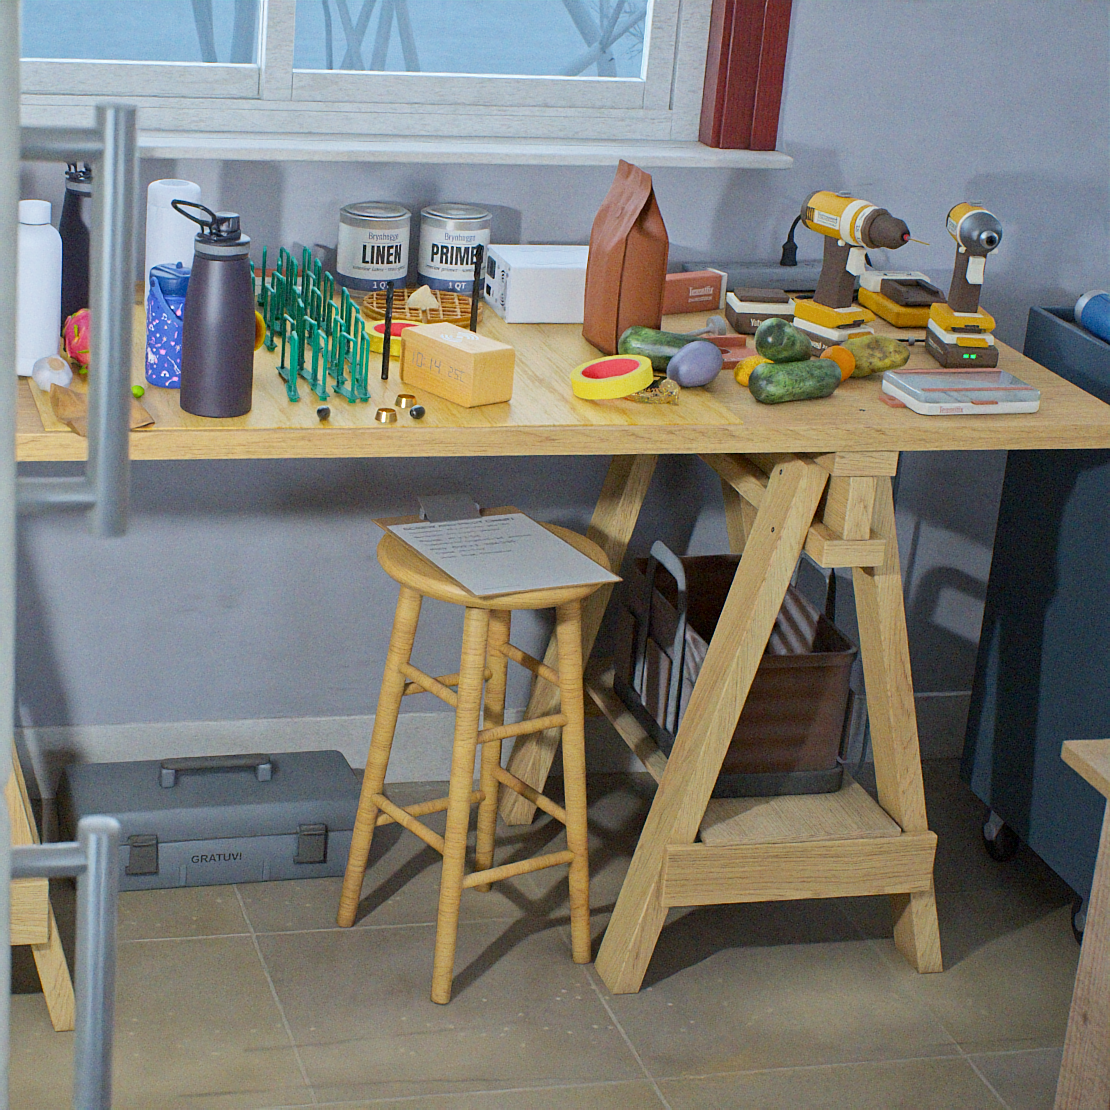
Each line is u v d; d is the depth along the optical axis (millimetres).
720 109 3893
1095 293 3688
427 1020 3430
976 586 4300
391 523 3512
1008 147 4031
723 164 3850
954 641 4328
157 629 3967
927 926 3617
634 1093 3288
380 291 3679
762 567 3369
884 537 3379
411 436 3095
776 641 3848
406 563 3370
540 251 3689
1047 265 4121
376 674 4086
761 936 3723
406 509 3998
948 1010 3549
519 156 3768
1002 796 3886
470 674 3361
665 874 3459
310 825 3754
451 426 3116
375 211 3712
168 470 3881
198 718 4037
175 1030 3363
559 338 3555
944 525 4244
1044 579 3743
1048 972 3674
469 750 3387
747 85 3878
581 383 3250
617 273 3439
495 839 3973
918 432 3261
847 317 3518
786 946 3698
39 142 1203
